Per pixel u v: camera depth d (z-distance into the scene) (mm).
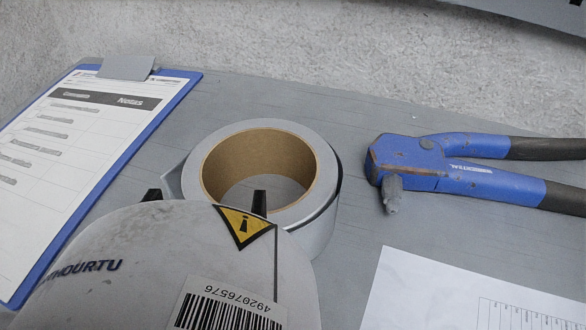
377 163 237
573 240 209
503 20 245
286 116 321
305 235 182
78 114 330
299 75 366
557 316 170
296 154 237
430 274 200
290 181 260
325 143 218
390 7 277
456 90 312
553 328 165
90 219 234
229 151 233
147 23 377
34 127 318
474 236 219
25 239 213
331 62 340
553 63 251
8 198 243
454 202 241
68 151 286
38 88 428
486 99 306
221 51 376
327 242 217
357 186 255
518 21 240
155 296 50
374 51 314
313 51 338
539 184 219
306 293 69
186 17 355
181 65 412
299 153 233
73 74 402
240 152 241
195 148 217
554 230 217
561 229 217
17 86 391
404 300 188
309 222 180
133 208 76
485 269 200
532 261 201
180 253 61
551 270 194
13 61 374
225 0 324
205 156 211
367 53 319
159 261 58
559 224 221
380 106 332
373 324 179
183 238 64
